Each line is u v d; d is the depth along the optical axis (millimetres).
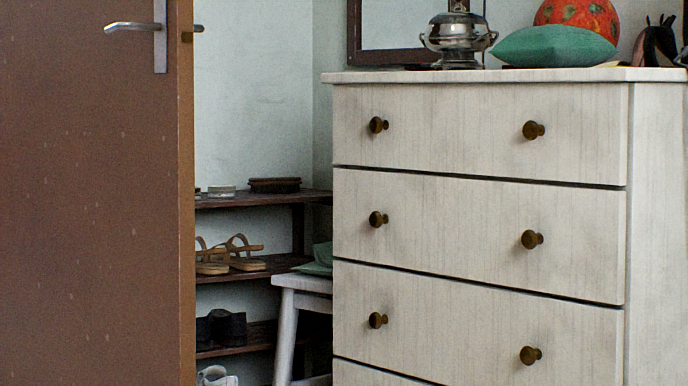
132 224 2502
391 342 2523
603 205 2066
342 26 3431
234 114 3410
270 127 3481
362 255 2585
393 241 2503
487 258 2291
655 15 2588
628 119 2042
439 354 2408
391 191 2501
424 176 2419
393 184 2495
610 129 2047
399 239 2488
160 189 2412
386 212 2517
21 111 2869
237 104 3414
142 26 2347
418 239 2442
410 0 3172
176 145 2360
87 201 2644
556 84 2136
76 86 2657
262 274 3156
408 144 2453
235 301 3450
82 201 2661
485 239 2292
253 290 3482
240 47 3408
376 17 3283
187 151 2369
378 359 2559
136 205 2486
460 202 2341
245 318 3149
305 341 3247
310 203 3577
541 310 2189
